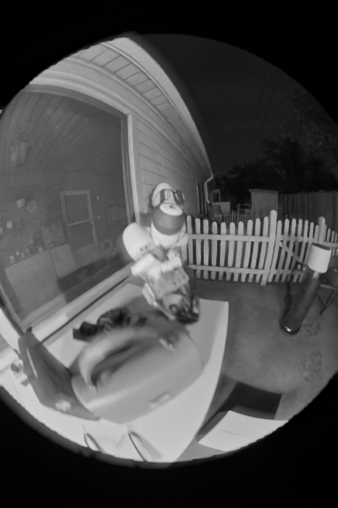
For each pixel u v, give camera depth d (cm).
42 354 12.5
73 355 28.2
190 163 257.3
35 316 34.6
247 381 49.3
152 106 91.7
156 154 124.6
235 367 66.8
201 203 409.0
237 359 73.8
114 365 15.0
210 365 26.4
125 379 12.7
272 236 139.2
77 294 60.1
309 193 177.8
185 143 207.0
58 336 41.3
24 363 6.6
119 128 73.3
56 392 5.4
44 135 77.3
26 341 12.0
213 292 176.5
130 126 80.3
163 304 29.3
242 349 81.9
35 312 36.2
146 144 104.0
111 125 65.3
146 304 58.5
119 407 8.9
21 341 11.1
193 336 38.6
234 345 89.2
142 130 94.4
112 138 70.4
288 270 140.6
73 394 8.7
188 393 18.8
